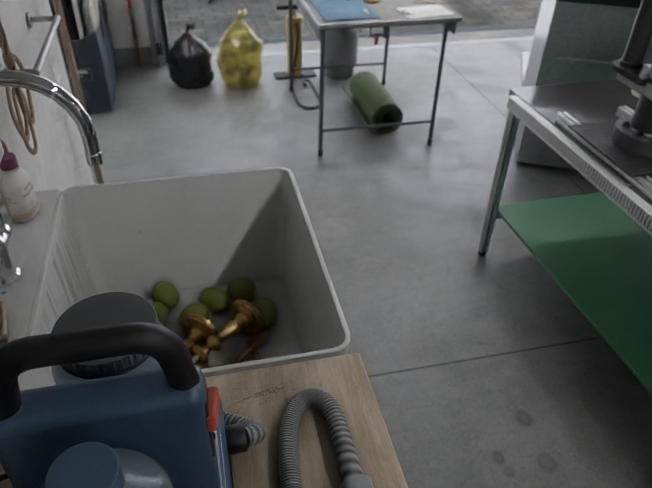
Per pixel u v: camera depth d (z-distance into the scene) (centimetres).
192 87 373.4
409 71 405.5
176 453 51.8
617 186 157.2
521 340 210.3
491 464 171.6
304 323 126.8
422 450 174.8
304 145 320.0
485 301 225.9
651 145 159.6
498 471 169.9
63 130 188.2
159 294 137.4
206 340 130.0
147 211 131.8
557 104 196.6
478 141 327.6
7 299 98.1
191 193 131.8
